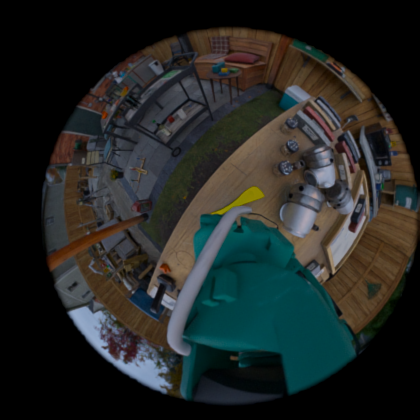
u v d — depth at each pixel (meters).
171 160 0.935
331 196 0.136
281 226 0.213
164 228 1.193
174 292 0.345
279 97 0.529
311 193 0.108
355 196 0.133
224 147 0.882
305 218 0.122
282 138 0.154
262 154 0.172
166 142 0.628
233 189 0.197
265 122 0.739
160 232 1.220
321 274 0.239
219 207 0.209
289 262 0.153
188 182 1.007
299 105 0.101
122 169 0.942
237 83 0.369
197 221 0.220
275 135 0.154
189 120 0.569
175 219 1.140
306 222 0.122
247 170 0.185
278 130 0.148
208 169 0.962
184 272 0.278
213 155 0.914
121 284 1.417
